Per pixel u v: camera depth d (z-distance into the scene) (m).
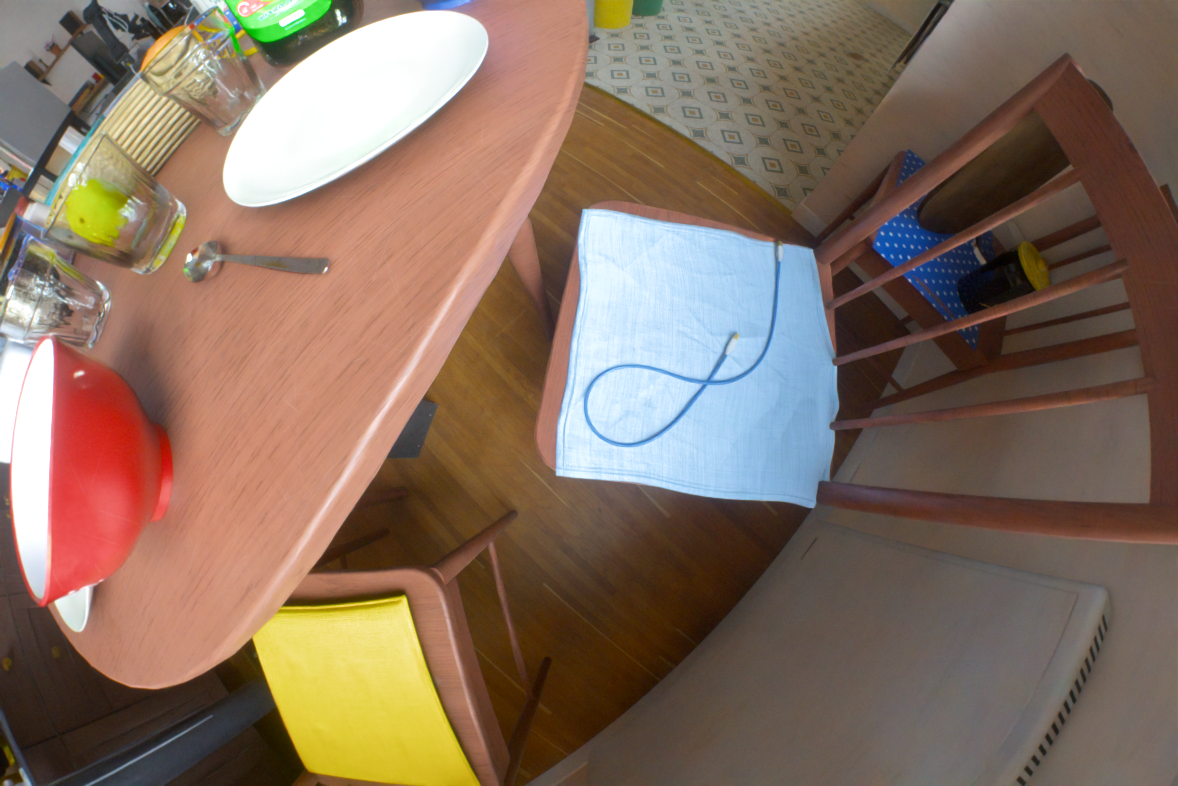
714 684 0.500
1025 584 0.191
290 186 0.132
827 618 0.429
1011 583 0.209
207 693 0.481
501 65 0.163
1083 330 0.296
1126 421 0.173
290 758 0.606
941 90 0.397
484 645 0.745
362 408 0.120
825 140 1.099
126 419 0.080
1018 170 0.272
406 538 0.802
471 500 0.826
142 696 0.296
